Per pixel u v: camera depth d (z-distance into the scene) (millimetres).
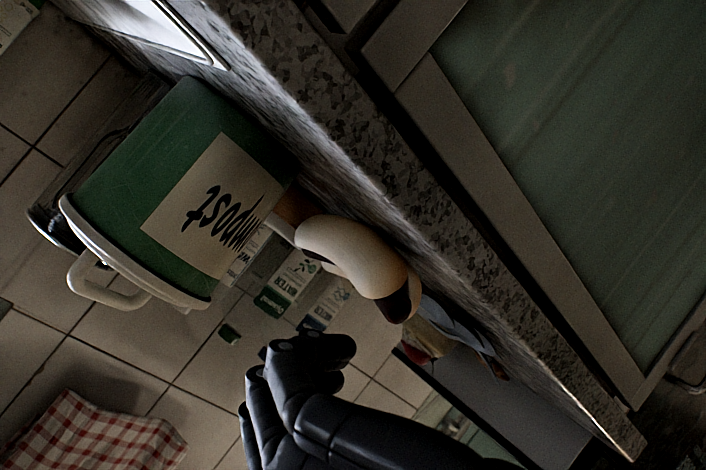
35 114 728
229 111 397
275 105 303
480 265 372
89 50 734
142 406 962
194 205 394
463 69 333
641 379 603
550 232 434
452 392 850
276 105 301
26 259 784
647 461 774
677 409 765
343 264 430
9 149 726
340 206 478
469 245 360
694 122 487
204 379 1010
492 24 333
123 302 455
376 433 177
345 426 181
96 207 390
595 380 515
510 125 371
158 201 388
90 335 870
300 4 286
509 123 369
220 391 1038
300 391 199
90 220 388
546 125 389
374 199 338
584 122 409
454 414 1463
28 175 748
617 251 495
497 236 405
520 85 362
